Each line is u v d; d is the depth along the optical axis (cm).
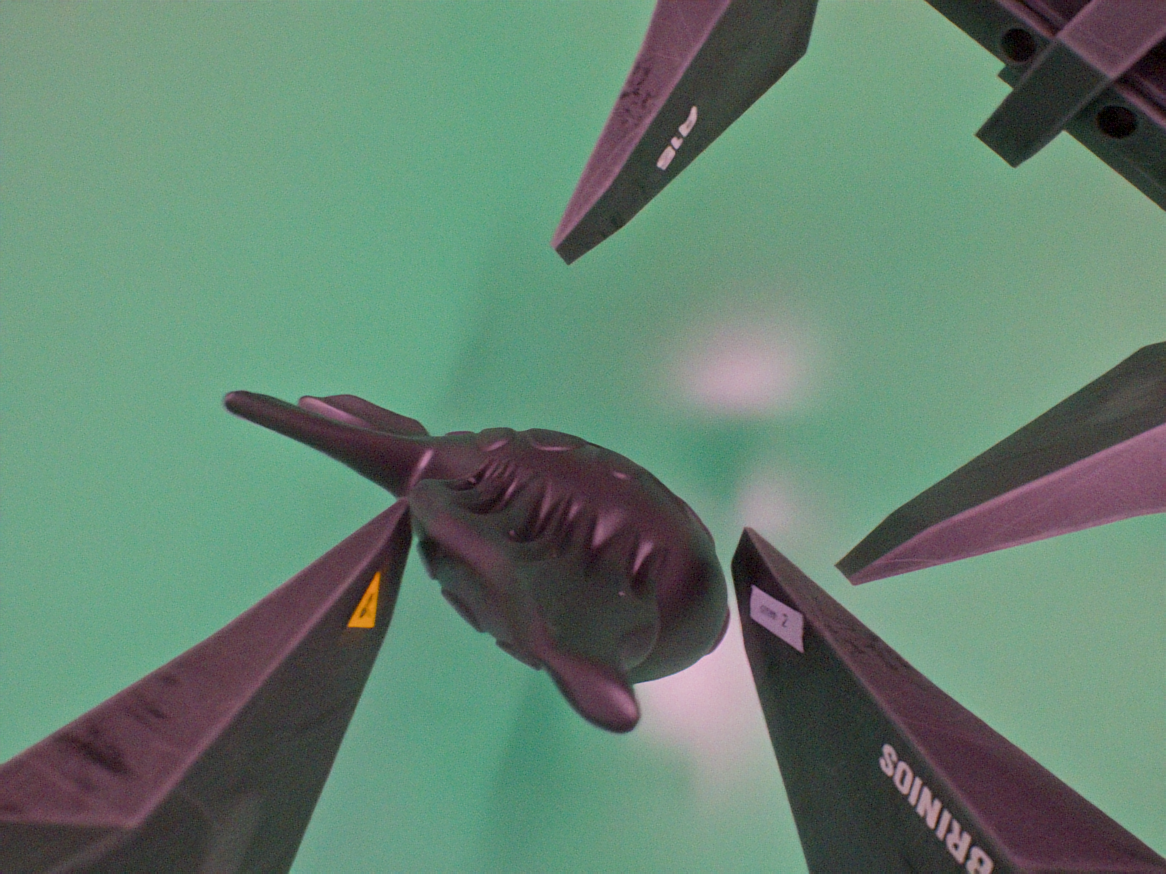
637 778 16.6
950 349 23.5
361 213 24.1
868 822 6.3
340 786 16.0
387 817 15.8
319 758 7.1
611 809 16.3
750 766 17.0
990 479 8.5
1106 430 7.8
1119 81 7.9
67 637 17.0
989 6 8.5
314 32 28.4
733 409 21.7
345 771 16.2
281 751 6.1
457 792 16.2
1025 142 9.1
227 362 20.9
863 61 30.6
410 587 18.3
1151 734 18.1
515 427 20.7
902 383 22.7
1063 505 7.4
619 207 10.6
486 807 16.1
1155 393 8.1
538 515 8.7
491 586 5.7
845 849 6.7
